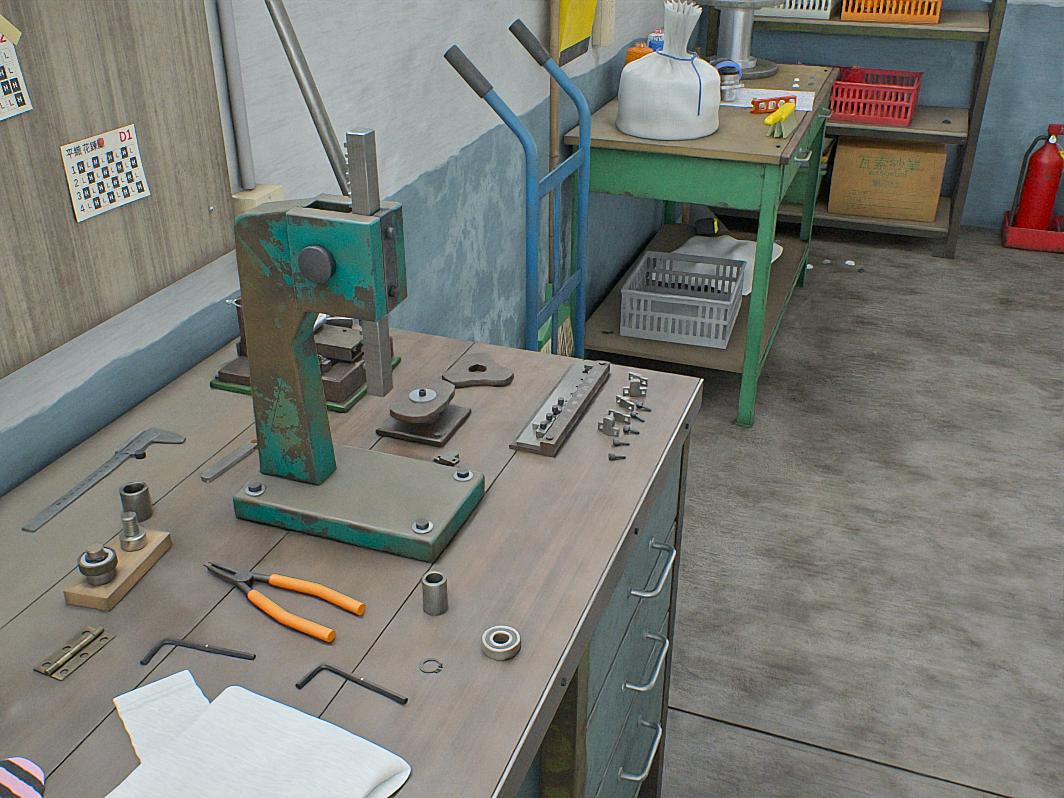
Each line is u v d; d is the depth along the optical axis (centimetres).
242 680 93.1
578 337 251.1
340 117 175.8
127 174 125.8
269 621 100.0
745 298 344.0
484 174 238.7
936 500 272.5
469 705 90.4
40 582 105.2
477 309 248.4
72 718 89.2
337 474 117.2
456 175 224.2
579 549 110.1
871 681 214.5
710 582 242.4
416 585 104.9
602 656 117.1
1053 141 422.0
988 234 452.1
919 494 274.9
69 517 115.1
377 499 112.9
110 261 125.8
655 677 133.0
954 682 214.4
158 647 96.5
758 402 319.0
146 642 97.4
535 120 264.2
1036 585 242.1
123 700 90.6
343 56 173.6
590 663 111.8
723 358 304.7
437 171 214.9
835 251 433.9
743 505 270.1
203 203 140.5
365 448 128.0
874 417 311.0
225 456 126.3
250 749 85.0
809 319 373.4
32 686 92.5
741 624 229.6
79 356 128.1
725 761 195.9
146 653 96.1
